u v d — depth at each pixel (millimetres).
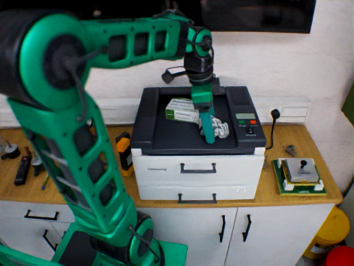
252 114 813
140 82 1078
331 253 1155
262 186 910
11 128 1261
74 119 311
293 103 1058
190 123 841
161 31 468
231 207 876
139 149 757
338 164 1339
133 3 796
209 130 710
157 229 1019
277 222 967
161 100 958
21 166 1012
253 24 823
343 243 1419
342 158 1309
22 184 955
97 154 371
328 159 1317
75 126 316
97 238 555
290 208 908
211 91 652
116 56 378
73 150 324
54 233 1095
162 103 941
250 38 940
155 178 807
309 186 877
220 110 890
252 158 739
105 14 820
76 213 459
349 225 1301
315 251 1374
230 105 860
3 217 1046
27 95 245
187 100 873
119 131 1195
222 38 946
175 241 1076
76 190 409
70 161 328
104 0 790
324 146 1260
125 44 376
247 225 982
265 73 1027
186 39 529
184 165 763
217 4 789
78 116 315
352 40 909
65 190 436
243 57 990
